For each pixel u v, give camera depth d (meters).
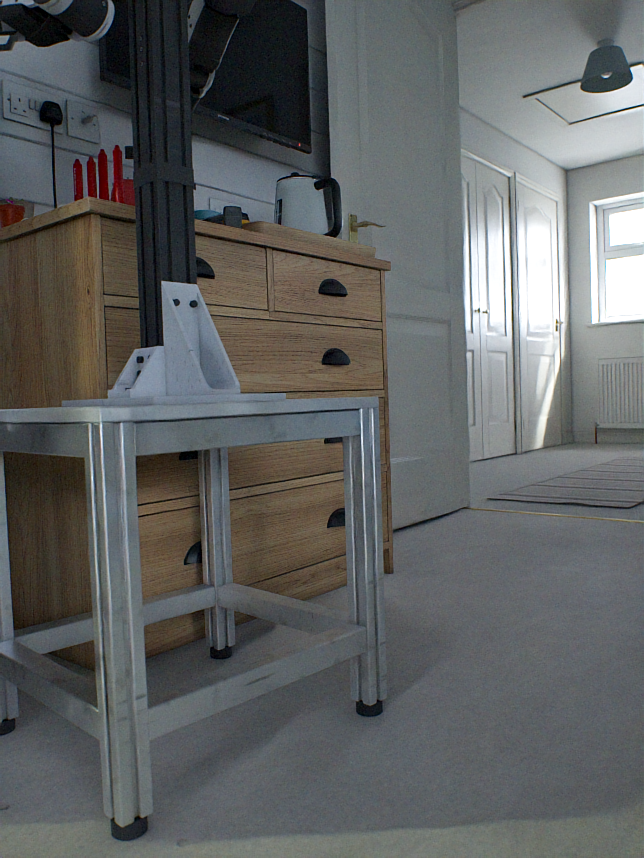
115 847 0.765
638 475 3.737
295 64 2.100
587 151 5.556
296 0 2.316
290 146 2.092
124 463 0.767
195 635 1.425
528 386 5.453
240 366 1.480
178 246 1.016
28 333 1.356
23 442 0.891
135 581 0.777
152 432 0.793
